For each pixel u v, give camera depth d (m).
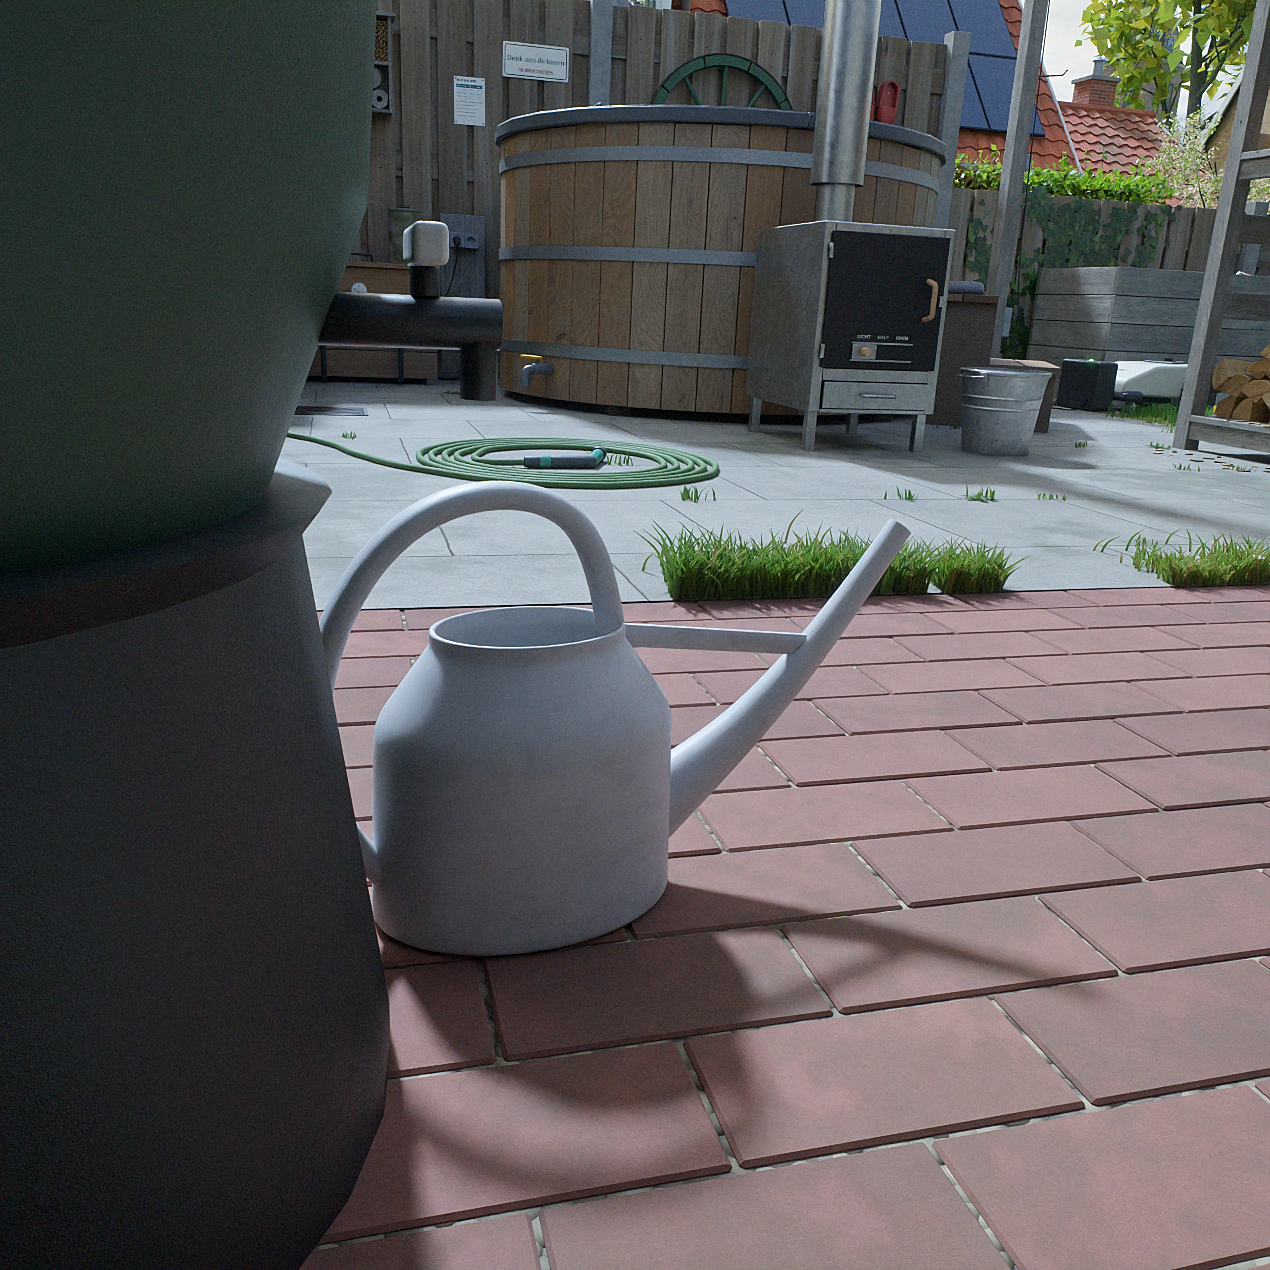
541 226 4.035
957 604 1.635
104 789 0.373
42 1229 0.370
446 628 0.726
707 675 1.268
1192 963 0.743
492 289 5.510
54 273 0.311
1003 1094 0.605
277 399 0.446
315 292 0.437
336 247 0.439
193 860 0.407
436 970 0.692
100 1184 0.383
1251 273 6.635
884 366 3.246
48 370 0.325
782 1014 0.665
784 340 3.396
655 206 3.762
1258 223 3.668
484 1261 0.485
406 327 0.496
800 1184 0.536
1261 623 1.609
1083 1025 0.668
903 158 3.921
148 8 0.303
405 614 1.452
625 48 5.355
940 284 3.216
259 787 0.442
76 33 0.288
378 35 5.029
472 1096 0.585
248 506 0.468
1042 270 6.185
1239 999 0.702
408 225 5.029
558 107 5.338
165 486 0.390
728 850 0.866
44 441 0.337
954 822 0.931
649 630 0.758
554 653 0.682
